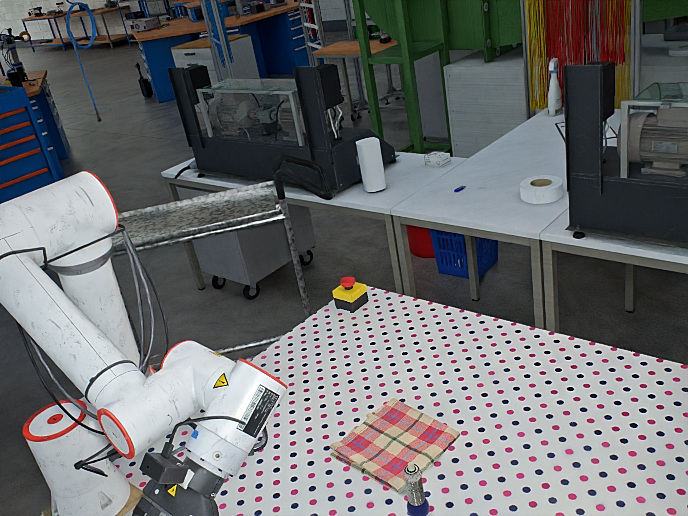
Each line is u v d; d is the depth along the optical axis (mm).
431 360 1631
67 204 1126
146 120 8620
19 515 2653
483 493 1244
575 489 1217
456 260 3678
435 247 3724
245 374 925
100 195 1162
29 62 16828
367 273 3945
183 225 2566
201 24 9227
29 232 1081
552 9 3632
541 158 2995
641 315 3126
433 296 3590
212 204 2717
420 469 1305
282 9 9169
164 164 6693
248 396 914
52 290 1022
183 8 10560
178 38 9219
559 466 1270
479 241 3585
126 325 1291
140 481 1428
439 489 1270
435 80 5225
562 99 3669
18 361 3726
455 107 4530
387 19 4752
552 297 2453
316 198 3044
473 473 1291
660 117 2049
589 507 1177
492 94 4308
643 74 3666
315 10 6689
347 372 1646
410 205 2776
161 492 910
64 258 1157
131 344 1310
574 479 1237
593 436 1323
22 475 2864
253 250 3744
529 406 1430
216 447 893
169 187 3820
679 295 3216
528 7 3589
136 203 5777
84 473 1284
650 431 1309
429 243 3932
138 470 1460
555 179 2623
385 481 1303
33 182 5013
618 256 2212
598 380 1466
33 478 2835
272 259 3863
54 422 1273
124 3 16517
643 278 3400
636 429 1320
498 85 4253
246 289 3854
